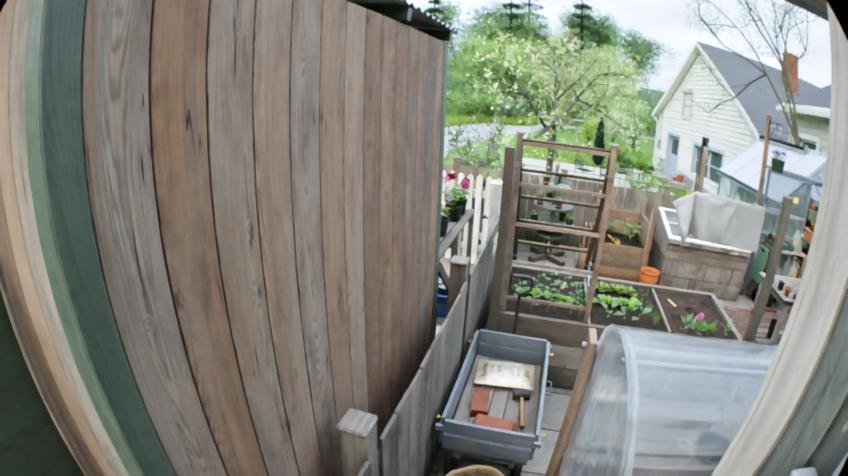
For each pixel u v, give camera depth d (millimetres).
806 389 346
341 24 976
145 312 547
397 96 1425
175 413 613
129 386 509
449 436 1952
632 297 3051
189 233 628
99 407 479
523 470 2208
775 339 2552
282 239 903
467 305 2511
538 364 2662
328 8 901
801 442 312
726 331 2599
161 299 579
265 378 889
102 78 403
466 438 1933
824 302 336
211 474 703
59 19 301
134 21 423
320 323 1123
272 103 787
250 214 783
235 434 785
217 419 728
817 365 333
